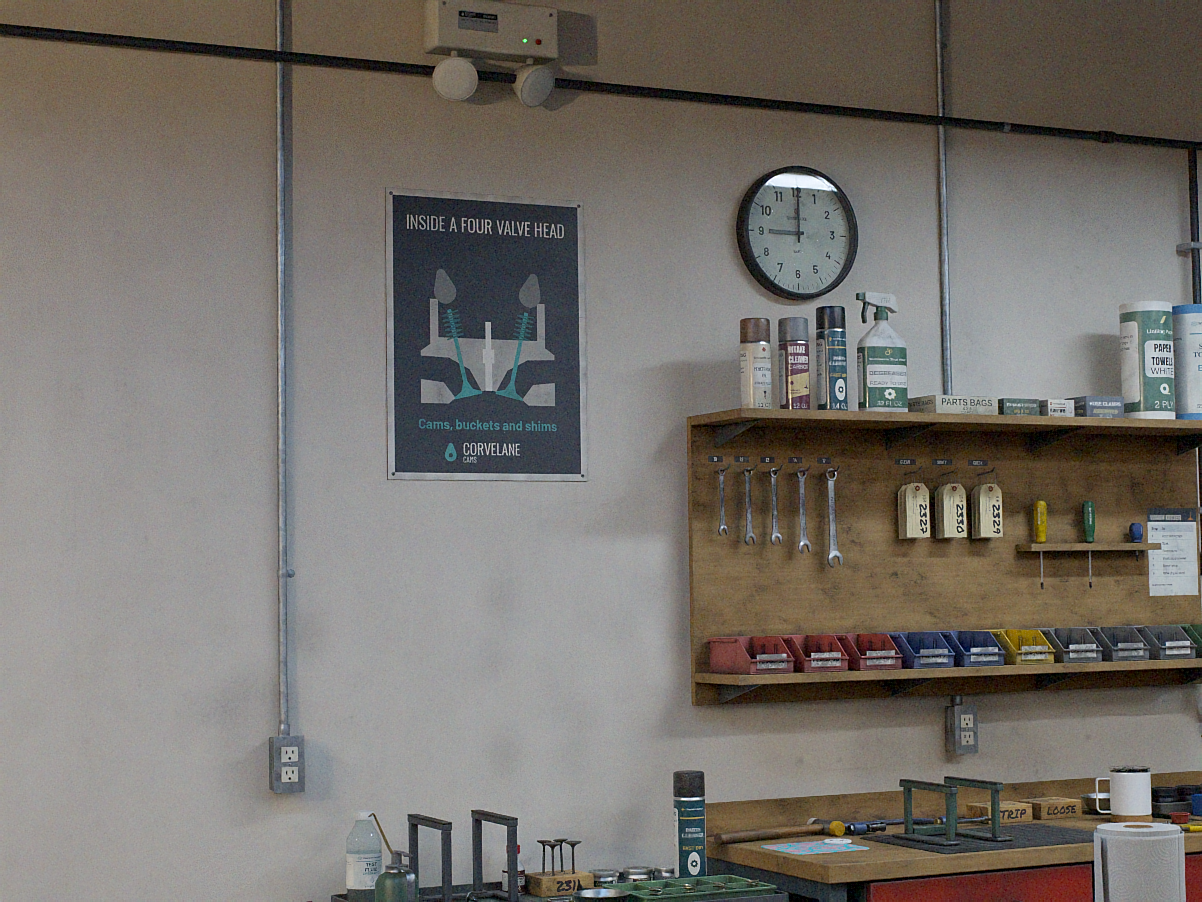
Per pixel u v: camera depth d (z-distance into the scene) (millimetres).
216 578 4189
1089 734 5086
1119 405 4936
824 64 4883
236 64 4275
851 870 4111
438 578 4392
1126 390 5005
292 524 4264
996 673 4691
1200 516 5223
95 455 4102
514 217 4516
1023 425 4768
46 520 4054
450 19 4403
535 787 4455
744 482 4665
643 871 4407
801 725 4743
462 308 4450
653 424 4631
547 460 4512
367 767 4299
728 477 4648
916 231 4963
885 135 4943
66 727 4044
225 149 4254
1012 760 4984
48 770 4025
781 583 4689
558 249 4556
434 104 4456
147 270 4169
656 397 4639
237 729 4188
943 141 4991
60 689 4044
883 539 4812
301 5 4343
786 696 4676
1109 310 5195
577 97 4603
